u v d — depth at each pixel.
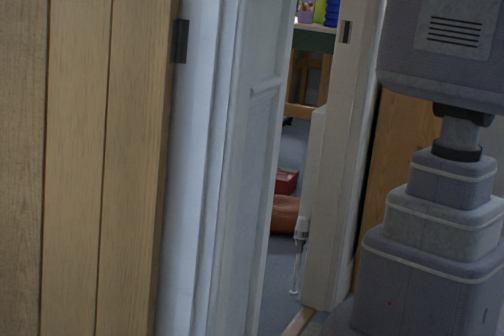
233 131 1.358
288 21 1.513
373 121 2.684
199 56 1.324
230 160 1.372
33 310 1.540
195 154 1.371
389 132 2.624
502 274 2.086
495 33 1.776
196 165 1.375
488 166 2.008
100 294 1.477
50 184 1.455
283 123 5.147
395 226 2.050
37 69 1.405
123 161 1.392
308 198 2.699
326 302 2.634
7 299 1.555
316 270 2.619
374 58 2.403
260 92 1.425
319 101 4.101
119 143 1.385
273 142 1.583
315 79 6.048
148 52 1.325
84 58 1.368
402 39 1.909
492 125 3.613
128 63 1.342
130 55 1.337
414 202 2.009
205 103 1.341
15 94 1.433
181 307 1.456
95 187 1.425
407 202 2.018
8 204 1.498
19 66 1.416
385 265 2.043
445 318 1.969
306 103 6.113
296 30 3.411
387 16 1.938
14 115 1.445
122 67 1.348
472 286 1.933
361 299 2.110
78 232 1.460
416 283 1.998
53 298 1.517
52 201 1.463
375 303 2.081
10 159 1.471
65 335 1.529
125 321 1.473
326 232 2.561
